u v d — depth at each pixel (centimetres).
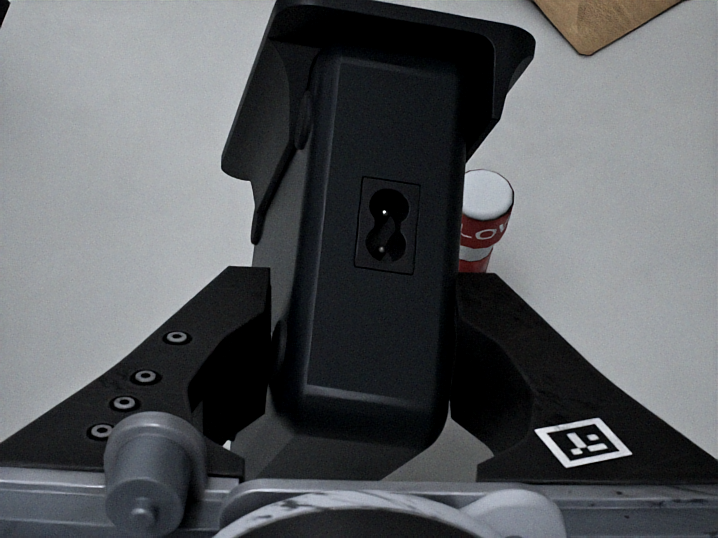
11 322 50.8
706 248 53.8
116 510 21.3
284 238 31.7
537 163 55.3
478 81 31.7
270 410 29.4
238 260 52.5
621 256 53.4
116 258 52.3
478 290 29.3
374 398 28.1
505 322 28.1
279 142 33.2
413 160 30.1
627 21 58.7
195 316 27.9
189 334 27.2
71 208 53.3
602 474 23.2
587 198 54.6
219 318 27.9
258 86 33.8
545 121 56.3
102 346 50.5
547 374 26.2
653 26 59.0
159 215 53.3
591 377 26.1
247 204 53.7
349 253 29.1
